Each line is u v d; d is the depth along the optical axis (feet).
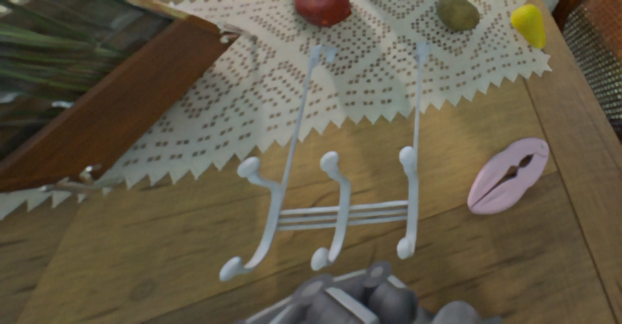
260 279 0.865
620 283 0.880
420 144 1.130
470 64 1.369
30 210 0.954
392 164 1.080
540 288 0.868
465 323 0.632
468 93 1.270
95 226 0.934
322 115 1.187
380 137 1.143
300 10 1.342
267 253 0.902
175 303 0.824
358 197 1.007
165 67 1.072
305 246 0.916
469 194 1.001
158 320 0.803
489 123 1.192
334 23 1.475
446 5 1.367
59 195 0.980
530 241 0.942
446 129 1.171
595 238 0.951
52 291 0.833
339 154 1.097
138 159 1.066
